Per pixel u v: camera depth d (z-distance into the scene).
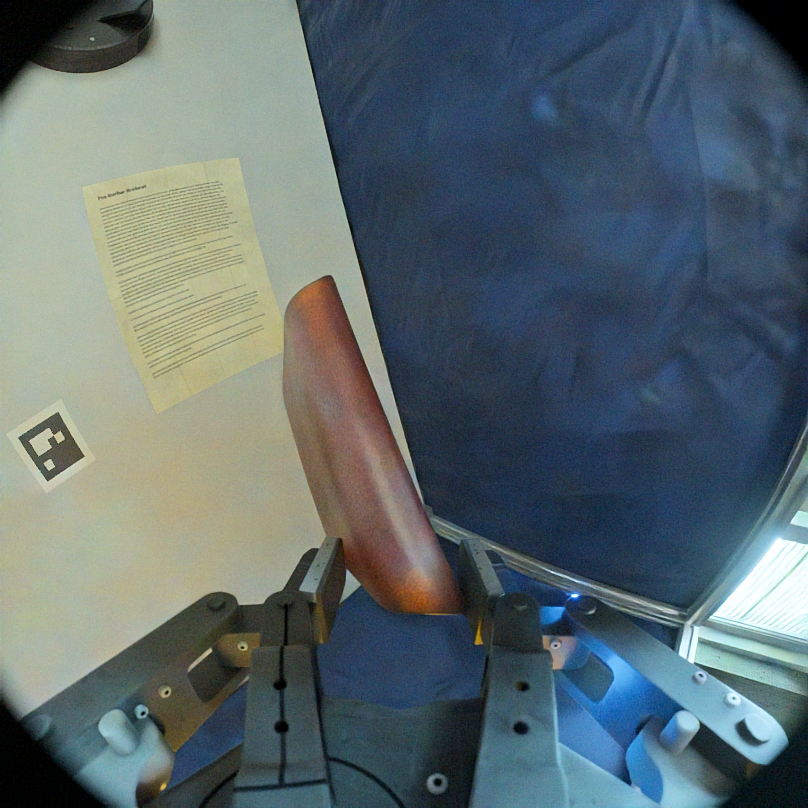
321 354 0.107
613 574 0.407
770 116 0.079
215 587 0.351
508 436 0.446
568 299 0.295
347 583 0.557
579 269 0.271
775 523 0.173
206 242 0.298
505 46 0.178
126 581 0.250
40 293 0.161
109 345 0.234
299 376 0.114
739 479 0.217
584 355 0.313
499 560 0.096
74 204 0.165
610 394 0.306
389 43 0.232
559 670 0.056
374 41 0.240
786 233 0.114
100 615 0.213
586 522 0.409
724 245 0.160
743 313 0.170
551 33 0.146
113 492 0.247
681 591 0.316
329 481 0.102
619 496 0.350
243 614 0.061
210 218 0.293
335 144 0.388
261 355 0.385
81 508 0.214
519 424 0.417
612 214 0.221
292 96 0.314
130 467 0.265
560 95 0.181
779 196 0.105
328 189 0.408
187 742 0.246
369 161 0.363
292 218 0.377
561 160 0.224
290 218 0.375
